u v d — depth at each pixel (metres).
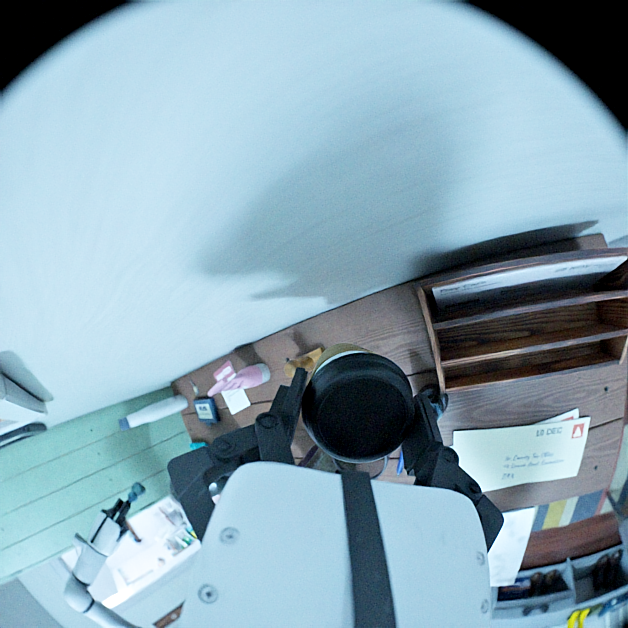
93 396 0.350
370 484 0.071
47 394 0.169
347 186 0.066
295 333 0.417
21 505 0.344
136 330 0.143
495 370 0.232
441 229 0.119
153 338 0.182
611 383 0.114
